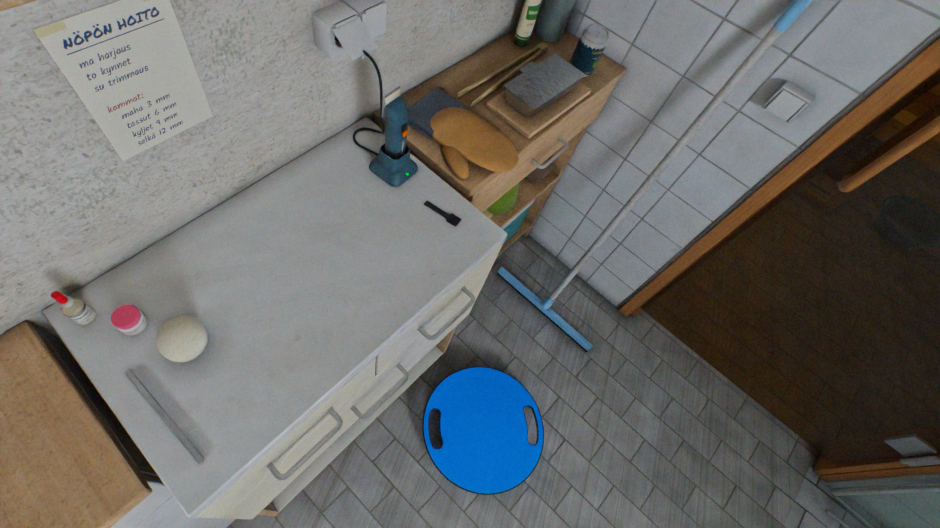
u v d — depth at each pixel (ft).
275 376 2.452
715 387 5.753
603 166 4.944
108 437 2.224
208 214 2.887
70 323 2.461
